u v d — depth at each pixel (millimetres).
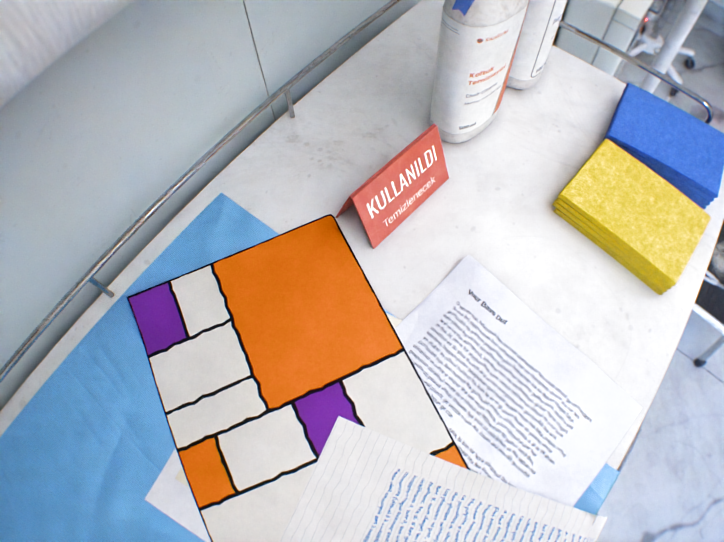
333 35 527
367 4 540
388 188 403
